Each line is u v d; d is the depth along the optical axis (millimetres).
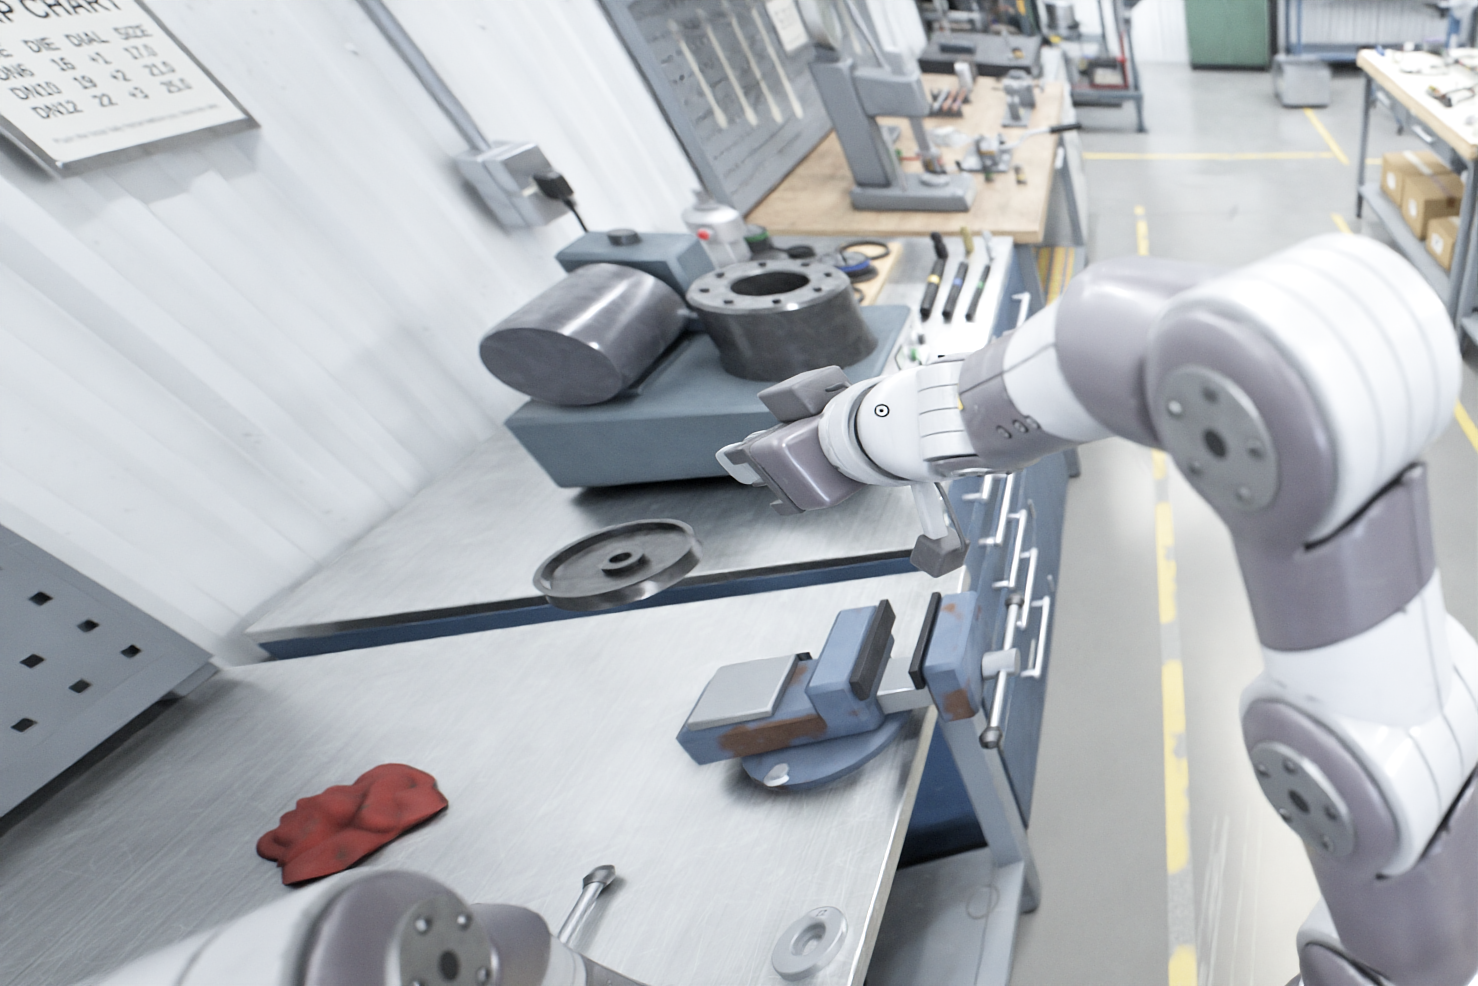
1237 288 221
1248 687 318
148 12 1037
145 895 797
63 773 884
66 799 865
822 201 2138
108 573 949
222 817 844
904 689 859
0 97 923
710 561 1091
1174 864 1649
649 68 1768
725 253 1762
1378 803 281
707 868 786
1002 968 1336
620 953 737
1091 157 5523
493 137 1429
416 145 1308
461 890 783
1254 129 6348
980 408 369
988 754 1267
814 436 470
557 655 974
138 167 1022
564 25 1635
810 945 734
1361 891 323
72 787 873
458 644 988
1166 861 1654
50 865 820
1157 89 7215
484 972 335
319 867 797
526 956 376
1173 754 1839
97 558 942
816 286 1208
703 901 765
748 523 1150
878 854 790
